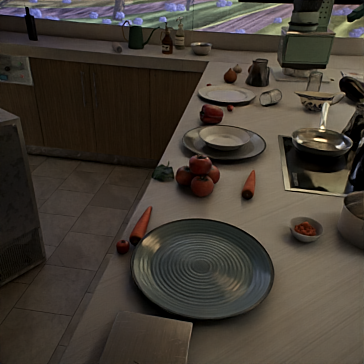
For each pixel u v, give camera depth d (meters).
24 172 1.815
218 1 2.749
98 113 2.895
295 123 1.576
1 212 1.796
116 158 3.139
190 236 0.884
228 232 0.890
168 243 0.859
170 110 2.779
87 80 2.782
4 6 3.045
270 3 2.699
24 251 1.976
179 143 1.366
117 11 2.904
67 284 1.983
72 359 0.620
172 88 2.696
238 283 0.760
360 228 0.857
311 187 1.114
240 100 1.765
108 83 2.764
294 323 0.694
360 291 0.770
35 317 1.804
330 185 1.128
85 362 0.615
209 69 2.343
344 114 1.685
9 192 1.791
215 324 0.684
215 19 2.808
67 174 2.989
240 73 2.278
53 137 3.071
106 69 2.716
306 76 2.171
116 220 2.477
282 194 1.080
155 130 2.879
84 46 2.792
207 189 1.030
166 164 1.218
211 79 2.143
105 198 2.704
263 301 0.734
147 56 2.605
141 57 2.615
